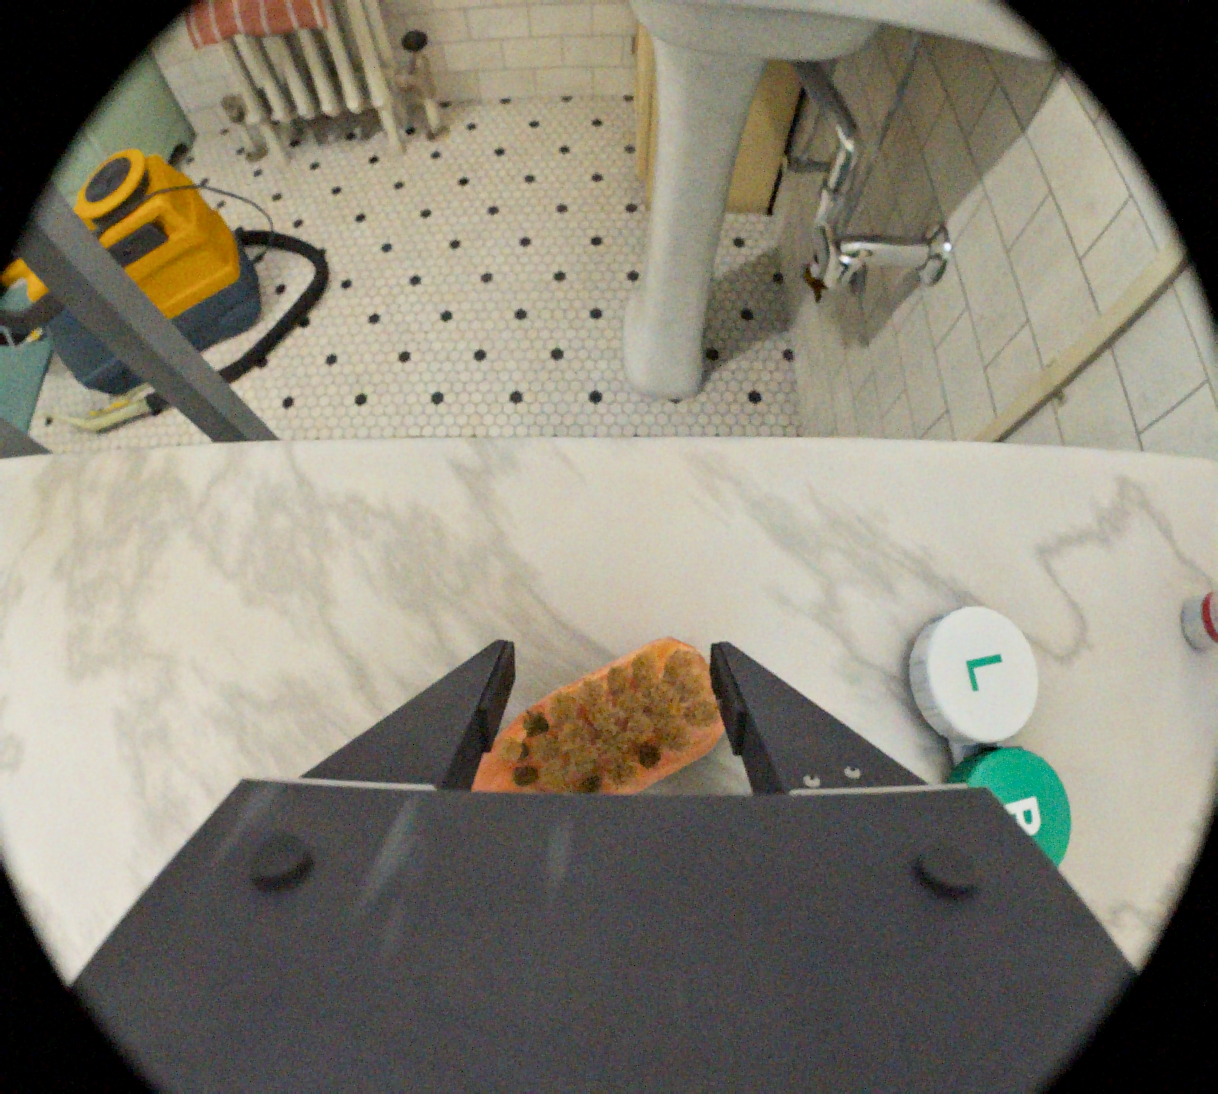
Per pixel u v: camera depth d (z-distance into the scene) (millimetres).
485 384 1178
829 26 433
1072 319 436
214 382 551
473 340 1208
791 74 995
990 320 550
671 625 162
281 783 66
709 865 55
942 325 640
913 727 153
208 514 173
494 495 173
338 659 160
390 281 1256
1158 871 139
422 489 174
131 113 1154
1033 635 159
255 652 161
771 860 56
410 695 157
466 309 1231
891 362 770
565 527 170
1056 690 155
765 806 63
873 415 831
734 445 177
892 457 175
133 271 972
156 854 145
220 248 1067
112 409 1133
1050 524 169
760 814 62
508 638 161
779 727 105
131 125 1165
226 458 178
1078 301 427
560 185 1330
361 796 65
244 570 167
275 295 1255
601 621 162
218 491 175
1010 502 171
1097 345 398
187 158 1408
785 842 58
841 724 106
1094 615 161
